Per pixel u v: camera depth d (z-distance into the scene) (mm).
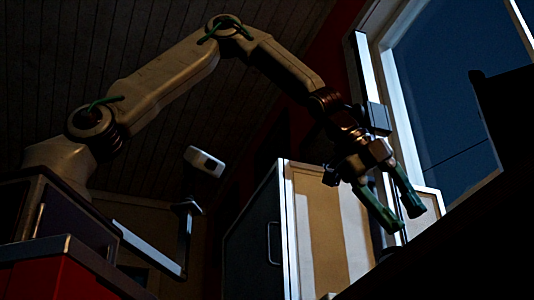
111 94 835
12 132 3497
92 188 4093
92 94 3213
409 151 1942
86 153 774
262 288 1184
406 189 807
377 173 1238
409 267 592
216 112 3385
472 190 1356
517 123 630
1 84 3119
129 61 2995
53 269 328
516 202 476
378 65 2239
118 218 4060
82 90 3181
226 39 910
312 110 826
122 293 392
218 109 3361
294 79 845
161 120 3433
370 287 657
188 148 1273
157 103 851
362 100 1389
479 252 564
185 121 3450
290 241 1122
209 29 918
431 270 567
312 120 2588
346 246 1180
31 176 642
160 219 4189
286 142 2824
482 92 675
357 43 1495
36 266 333
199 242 4197
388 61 2240
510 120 636
